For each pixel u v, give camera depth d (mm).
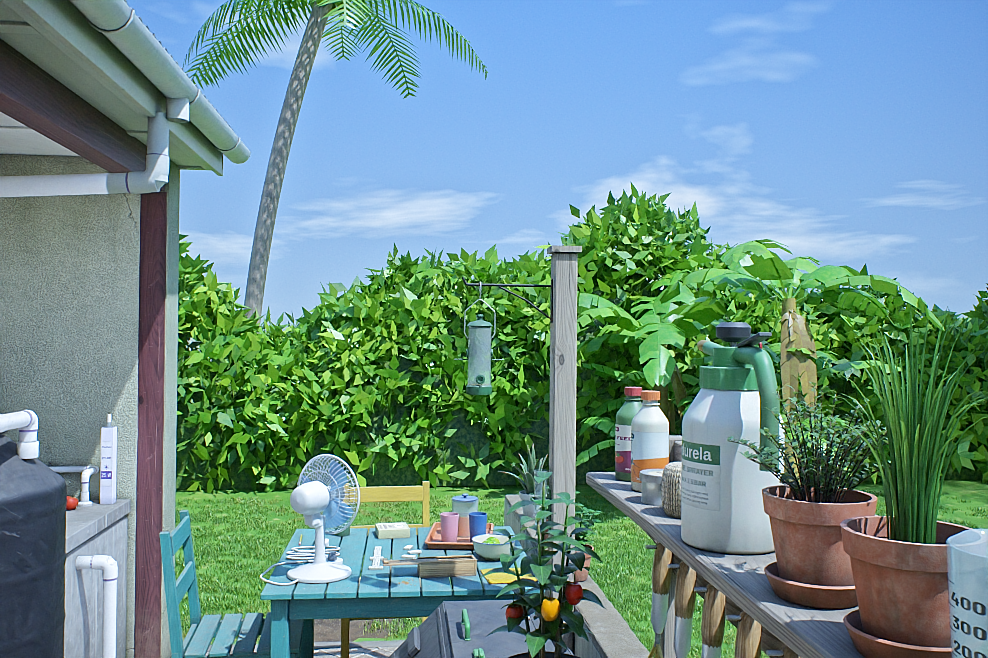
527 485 3774
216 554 5991
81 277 3967
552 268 2612
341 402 8491
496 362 8978
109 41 2651
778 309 9761
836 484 808
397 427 8634
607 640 2281
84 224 3970
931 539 677
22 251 3940
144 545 3985
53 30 2251
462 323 9052
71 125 2879
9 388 3930
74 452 3959
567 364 2577
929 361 9647
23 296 3937
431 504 7923
